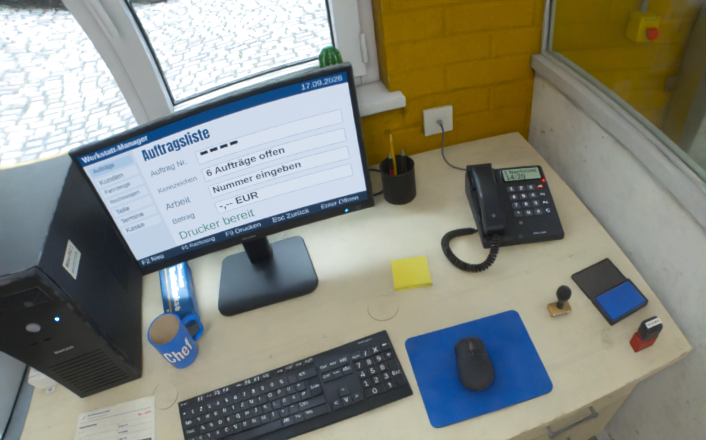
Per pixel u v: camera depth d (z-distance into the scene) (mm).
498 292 957
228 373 868
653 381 1090
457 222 1083
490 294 955
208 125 722
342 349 870
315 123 793
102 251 820
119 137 671
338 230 1087
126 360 802
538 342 881
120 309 843
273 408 802
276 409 802
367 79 1103
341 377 839
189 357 865
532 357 858
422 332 908
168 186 775
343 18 927
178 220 834
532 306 932
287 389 822
